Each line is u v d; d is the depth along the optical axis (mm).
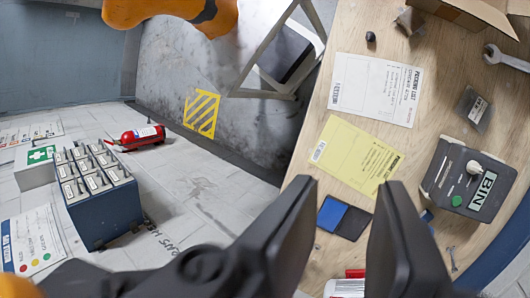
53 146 738
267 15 465
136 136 1206
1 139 640
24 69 899
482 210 195
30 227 388
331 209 455
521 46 131
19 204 429
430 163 312
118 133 1438
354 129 395
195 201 984
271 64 1014
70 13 1097
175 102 1972
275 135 1469
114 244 565
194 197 1012
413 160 342
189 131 1930
